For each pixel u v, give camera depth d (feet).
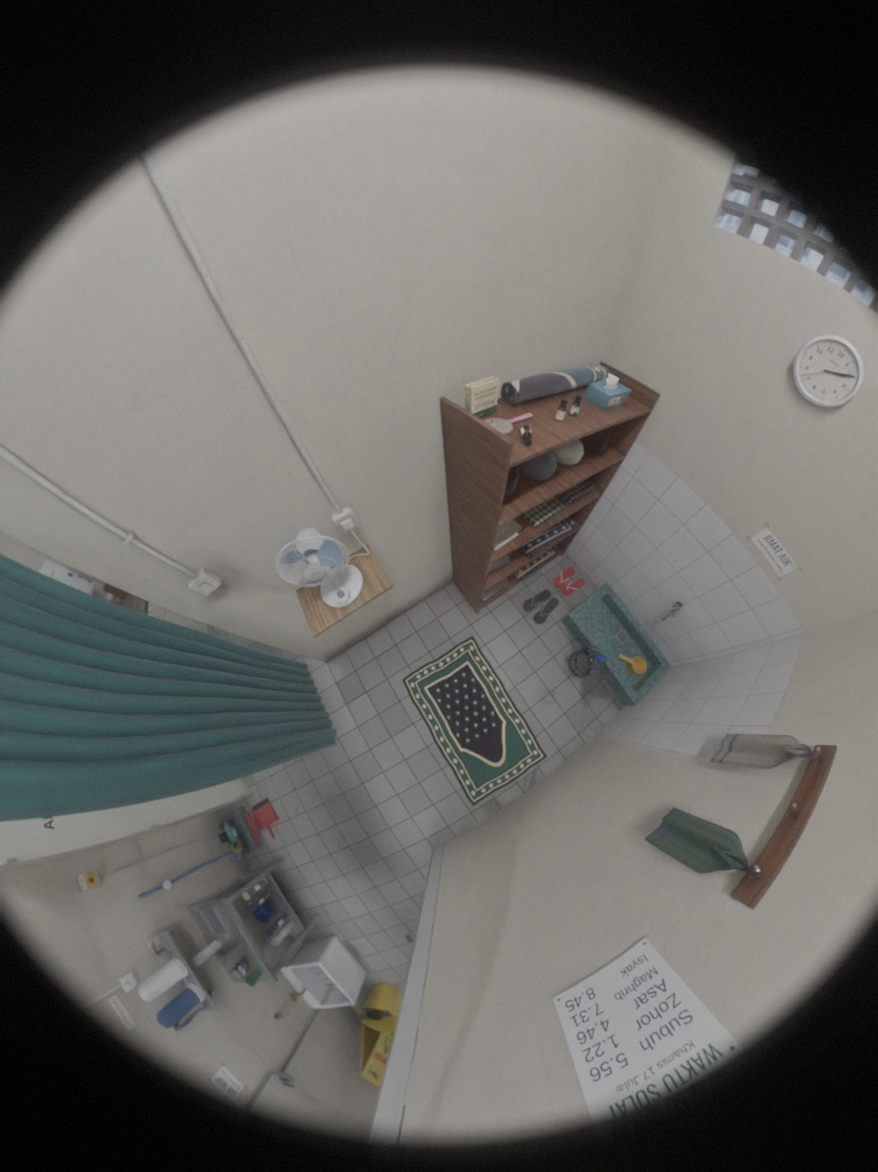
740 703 2.247
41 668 0.640
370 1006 2.119
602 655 4.638
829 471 0.913
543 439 2.289
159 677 1.801
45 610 0.783
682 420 2.364
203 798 3.713
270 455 1.850
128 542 1.369
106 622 1.368
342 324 1.275
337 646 5.995
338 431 2.065
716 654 3.620
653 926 0.878
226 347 0.972
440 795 5.005
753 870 0.640
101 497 1.013
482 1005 0.842
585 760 4.447
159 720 1.534
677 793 2.038
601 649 5.376
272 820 4.841
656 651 5.180
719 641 3.467
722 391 1.636
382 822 4.826
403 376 1.916
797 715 1.272
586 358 2.577
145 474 1.197
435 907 2.573
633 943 0.844
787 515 1.629
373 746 5.526
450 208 0.712
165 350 0.726
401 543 4.208
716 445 2.127
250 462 1.777
